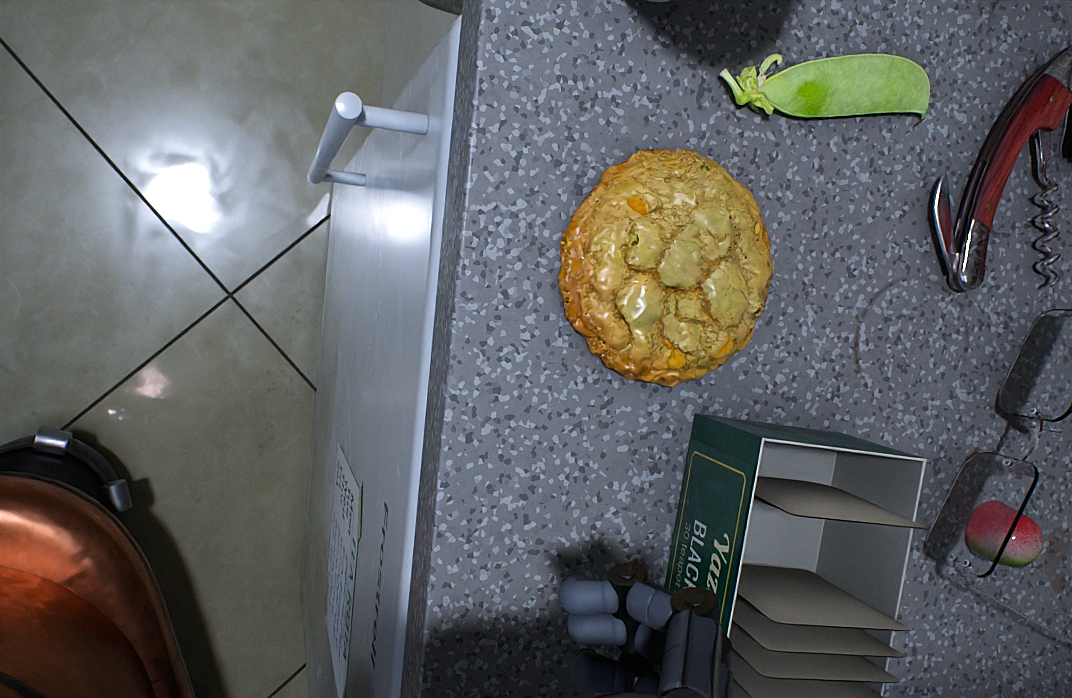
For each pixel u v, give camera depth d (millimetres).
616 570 253
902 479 335
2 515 864
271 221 1157
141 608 914
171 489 1151
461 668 336
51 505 886
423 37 734
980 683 409
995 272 391
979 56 379
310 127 1161
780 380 365
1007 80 384
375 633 454
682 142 343
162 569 1157
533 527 339
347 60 1167
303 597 1072
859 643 312
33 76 1066
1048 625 418
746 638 322
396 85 893
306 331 1182
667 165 330
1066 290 403
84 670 783
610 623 256
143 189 1110
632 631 255
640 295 325
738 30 346
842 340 372
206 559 1171
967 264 373
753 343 360
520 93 323
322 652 753
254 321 1164
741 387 360
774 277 360
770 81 344
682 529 349
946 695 404
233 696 1197
